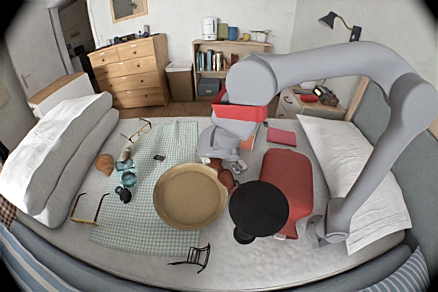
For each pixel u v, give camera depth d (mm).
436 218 194
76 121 467
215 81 1969
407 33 284
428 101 73
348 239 326
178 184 508
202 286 310
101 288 250
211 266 346
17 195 208
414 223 297
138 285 306
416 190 325
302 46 1419
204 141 412
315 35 1127
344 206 274
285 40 1687
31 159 294
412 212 323
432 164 257
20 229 264
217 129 292
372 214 334
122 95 1799
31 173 258
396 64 97
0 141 650
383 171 170
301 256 354
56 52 1360
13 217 293
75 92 1082
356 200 237
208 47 1781
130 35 1435
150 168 571
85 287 234
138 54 1436
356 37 636
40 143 362
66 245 310
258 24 1566
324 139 588
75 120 462
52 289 124
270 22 1533
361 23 563
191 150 643
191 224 422
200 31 1644
